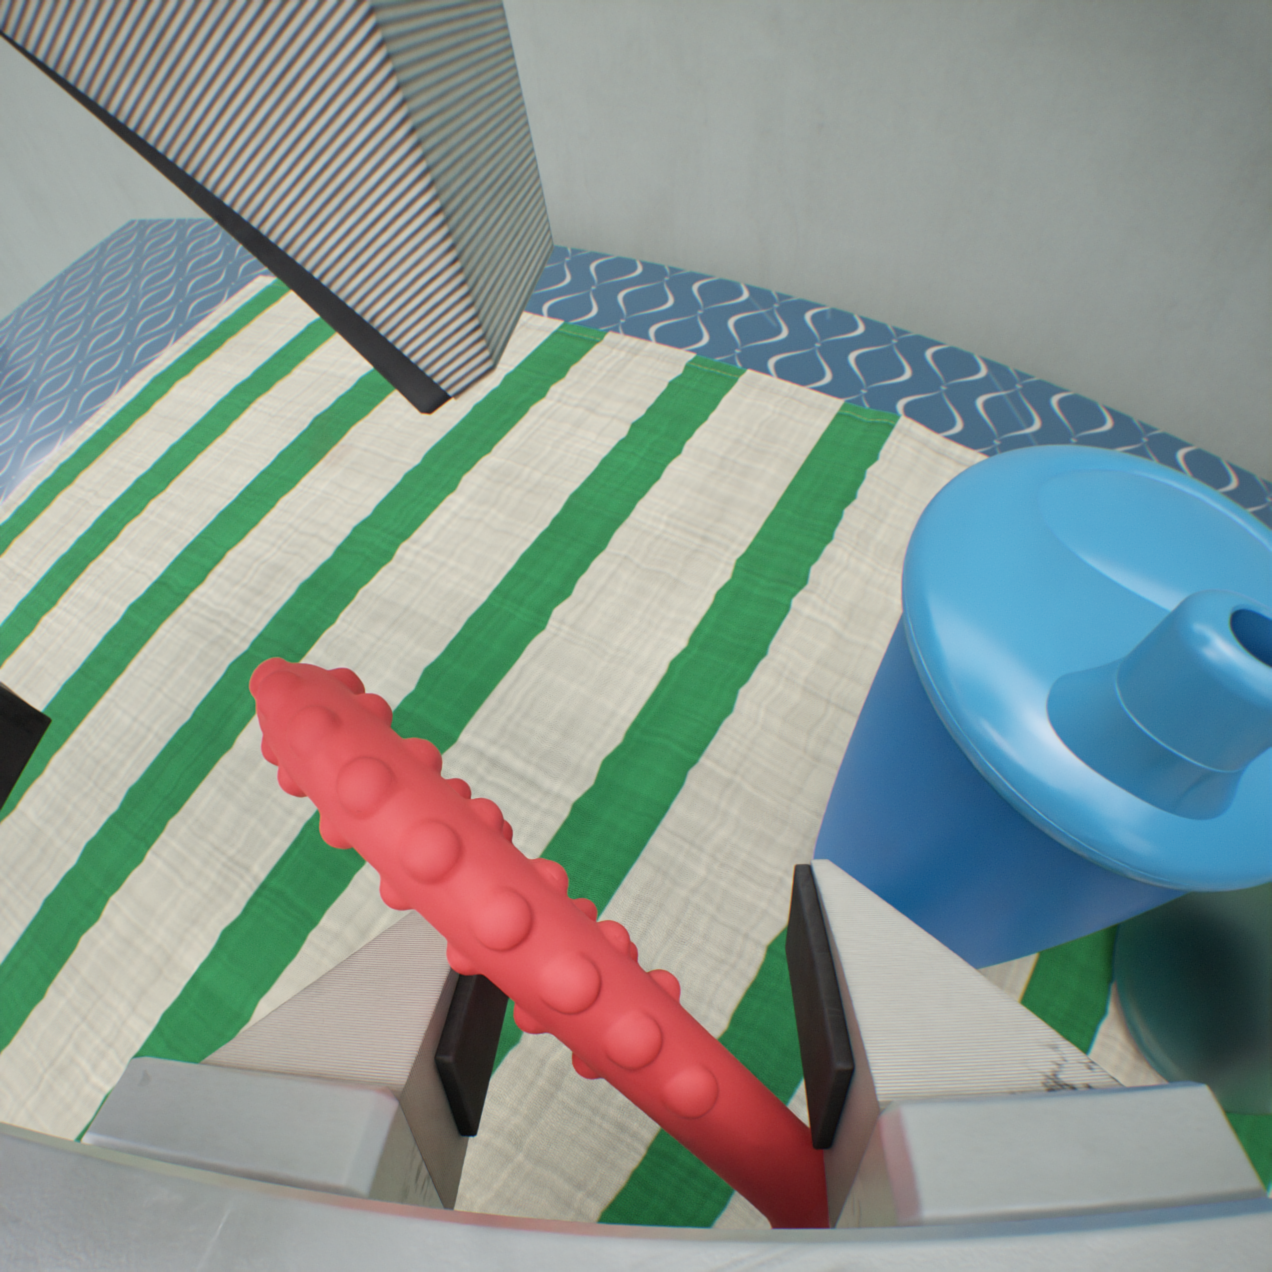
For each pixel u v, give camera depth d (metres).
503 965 0.066
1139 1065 0.160
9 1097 0.220
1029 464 0.094
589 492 0.271
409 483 0.292
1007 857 0.098
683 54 0.284
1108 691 0.070
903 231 0.303
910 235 0.303
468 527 0.276
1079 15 0.178
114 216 0.659
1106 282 0.257
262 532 0.297
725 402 0.281
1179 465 0.231
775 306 0.306
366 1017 0.073
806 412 0.271
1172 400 0.277
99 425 0.368
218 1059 0.069
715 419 0.278
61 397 0.398
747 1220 0.169
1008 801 0.086
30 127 0.580
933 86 0.234
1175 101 0.181
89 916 0.240
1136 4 0.164
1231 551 0.080
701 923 0.201
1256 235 0.197
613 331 0.315
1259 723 0.055
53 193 0.670
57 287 0.489
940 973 0.064
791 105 0.280
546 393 0.301
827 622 0.229
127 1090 0.062
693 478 0.266
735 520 0.255
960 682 0.087
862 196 0.300
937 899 0.124
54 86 0.512
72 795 0.262
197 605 0.287
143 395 0.371
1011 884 0.103
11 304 0.990
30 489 0.356
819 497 0.251
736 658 0.230
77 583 0.312
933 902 0.126
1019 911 0.108
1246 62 0.156
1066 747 0.078
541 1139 0.187
